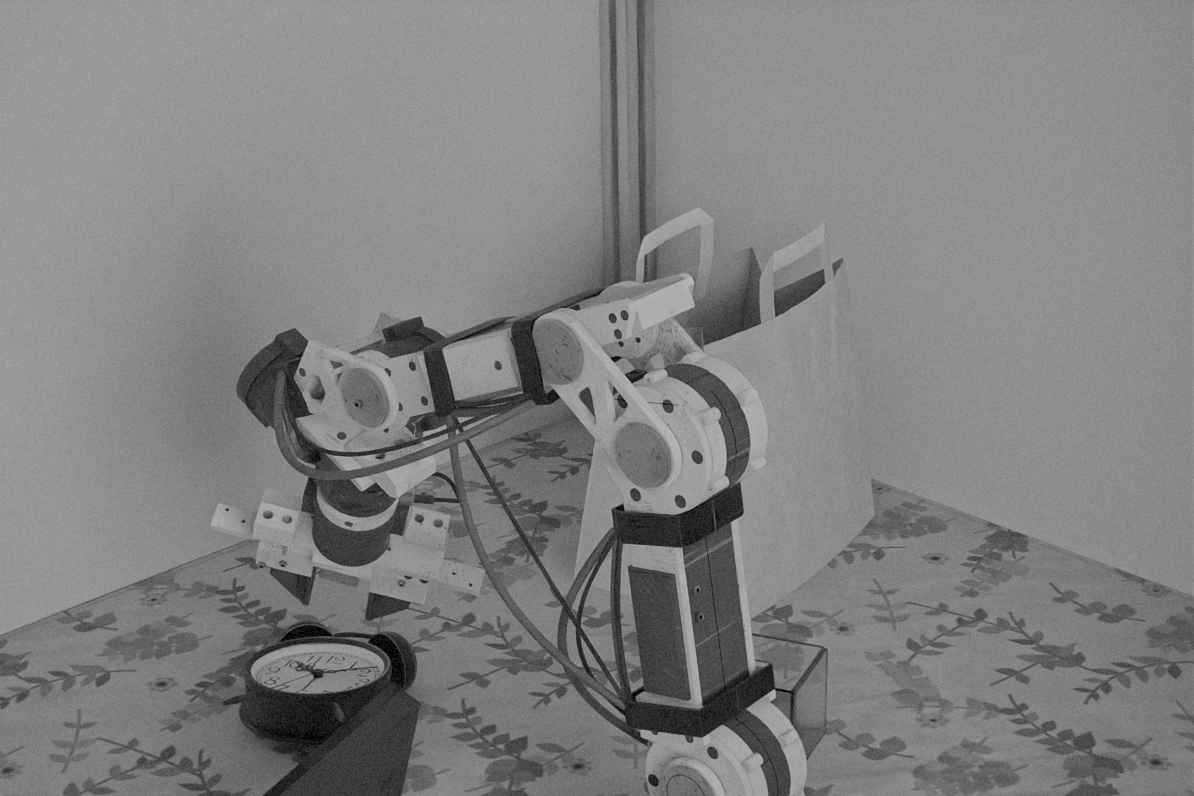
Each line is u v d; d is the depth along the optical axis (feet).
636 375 4.739
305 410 5.258
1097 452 6.832
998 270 6.910
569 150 7.726
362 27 6.983
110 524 6.816
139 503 6.870
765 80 7.377
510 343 4.804
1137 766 5.879
